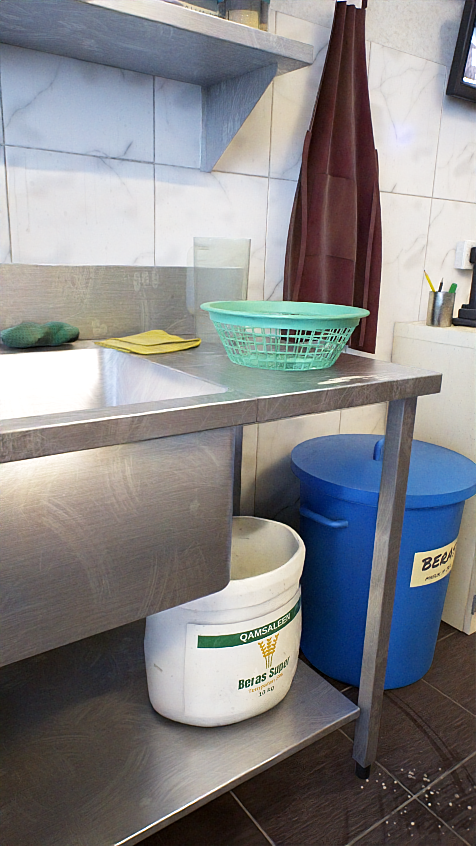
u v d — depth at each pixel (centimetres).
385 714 143.0
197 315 139.1
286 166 145.7
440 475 138.7
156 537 80.4
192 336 135.5
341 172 151.3
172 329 136.2
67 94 113.6
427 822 115.9
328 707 120.7
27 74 109.0
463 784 124.6
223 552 88.1
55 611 74.3
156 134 125.4
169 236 132.5
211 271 138.5
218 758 107.7
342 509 138.9
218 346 122.3
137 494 77.1
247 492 163.6
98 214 122.4
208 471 82.8
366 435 167.6
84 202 120.2
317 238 150.1
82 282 121.9
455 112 174.8
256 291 149.4
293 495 174.0
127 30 97.1
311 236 149.7
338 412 176.6
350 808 118.3
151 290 131.0
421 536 137.1
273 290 152.4
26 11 90.7
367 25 149.6
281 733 113.8
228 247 141.8
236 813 116.4
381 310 176.7
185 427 74.5
